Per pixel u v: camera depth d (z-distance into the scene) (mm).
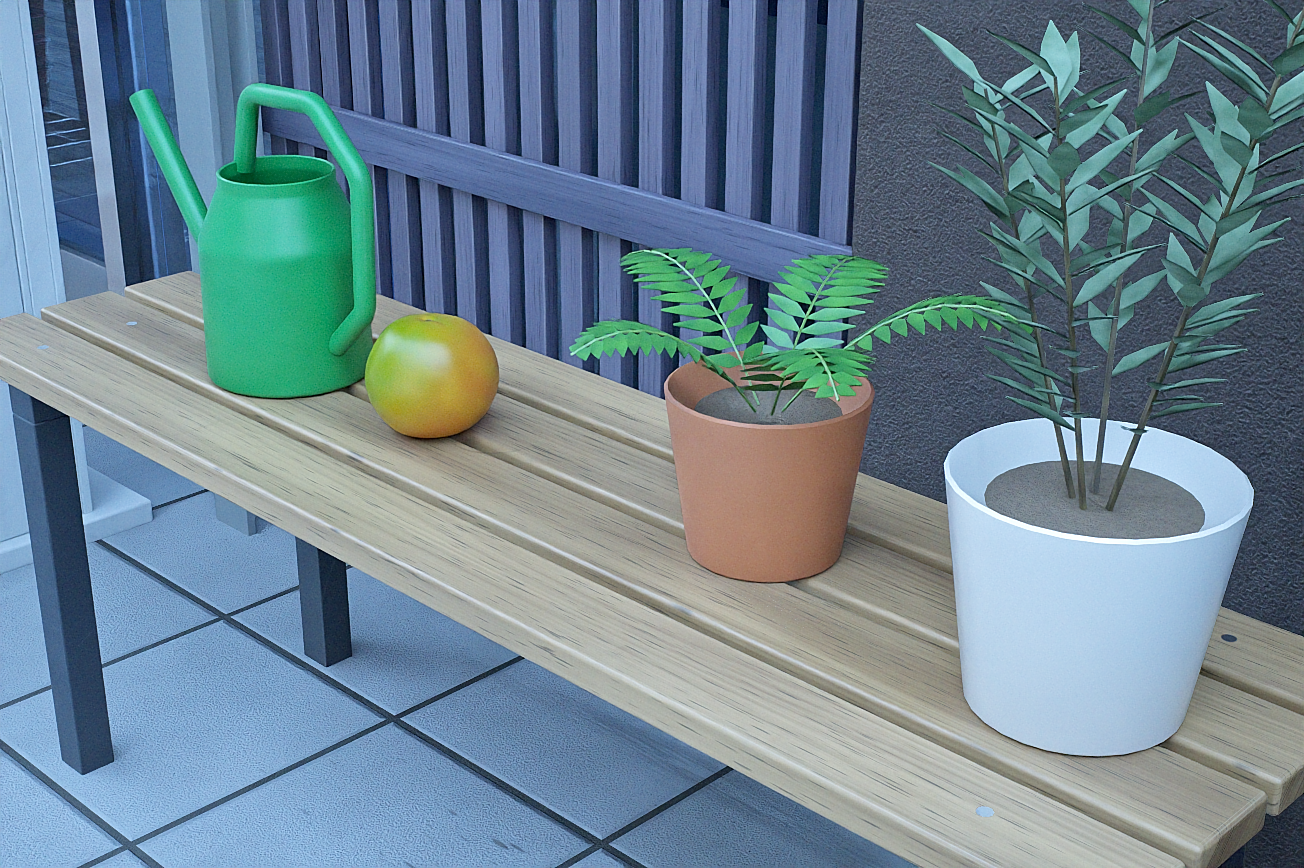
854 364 1085
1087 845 961
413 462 1405
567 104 1765
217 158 2055
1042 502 1044
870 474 1593
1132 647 995
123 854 1650
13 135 2024
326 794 1737
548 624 1174
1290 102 881
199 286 1784
